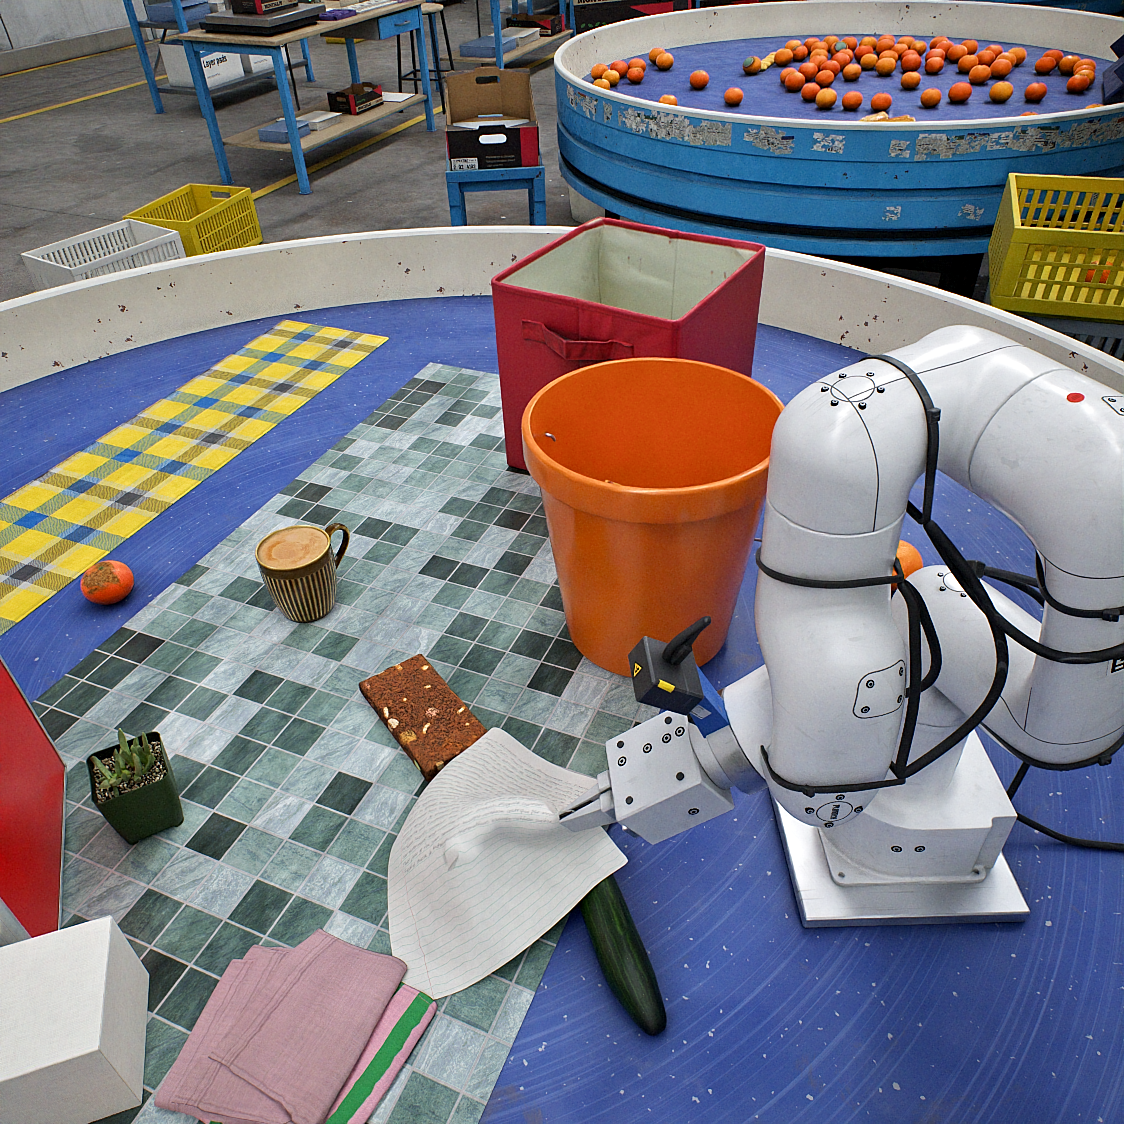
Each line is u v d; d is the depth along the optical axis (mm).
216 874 805
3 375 1541
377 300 1807
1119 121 2373
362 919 767
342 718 944
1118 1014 694
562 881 752
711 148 2495
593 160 2862
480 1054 680
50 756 855
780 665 534
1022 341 1368
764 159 2440
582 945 745
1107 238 1634
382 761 898
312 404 1481
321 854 818
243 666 1008
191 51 4774
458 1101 656
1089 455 429
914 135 2304
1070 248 1964
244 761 903
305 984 709
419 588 1105
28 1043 608
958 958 729
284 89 4689
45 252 3685
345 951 738
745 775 630
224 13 4703
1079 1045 677
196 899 787
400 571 1132
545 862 761
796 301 1632
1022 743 568
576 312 1090
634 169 2711
